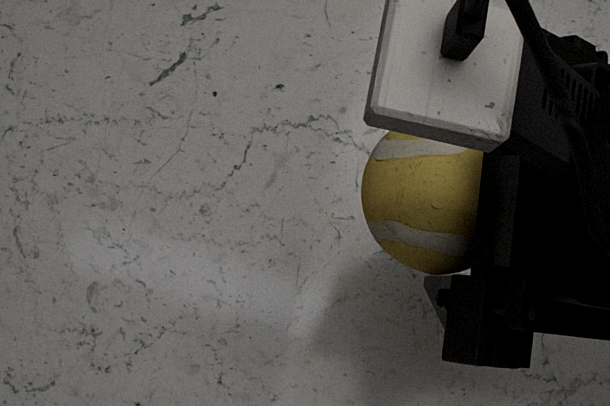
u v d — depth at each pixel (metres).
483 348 0.326
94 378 0.535
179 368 0.538
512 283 0.317
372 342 0.545
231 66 0.586
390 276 0.555
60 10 0.593
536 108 0.242
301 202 0.565
